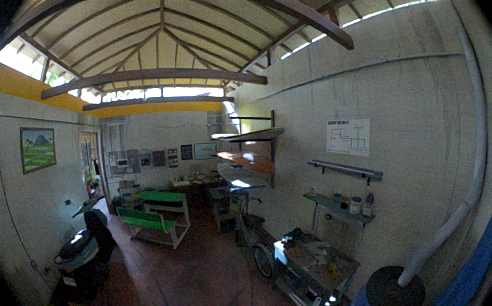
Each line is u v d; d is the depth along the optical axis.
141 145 3.384
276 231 2.189
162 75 1.478
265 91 2.157
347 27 0.863
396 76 0.653
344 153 1.158
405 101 0.640
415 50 0.454
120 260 1.648
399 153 0.733
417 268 0.327
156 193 2.879
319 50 1.204
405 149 0.689
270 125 2.136
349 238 1.100
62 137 1.278
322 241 1.358
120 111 3.003
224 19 1.729
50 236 0.684
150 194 2.800
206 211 3.775
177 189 3.392
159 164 3.564
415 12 0.303
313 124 1.448
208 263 2.014
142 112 3.285
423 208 0.551
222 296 1.423
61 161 1.252
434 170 0.497
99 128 2.679
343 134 1.149
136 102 2.402
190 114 3.856
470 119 0.222
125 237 2.273
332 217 1.291
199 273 1.787
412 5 0.288
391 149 0.787
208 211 3.779
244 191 3.058
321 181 1.414
